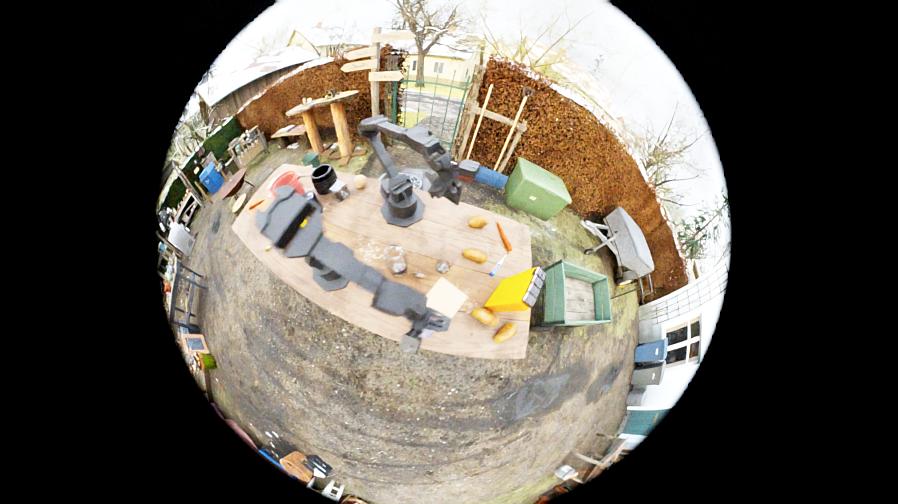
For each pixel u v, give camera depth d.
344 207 0.662
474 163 0.360
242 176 0.943
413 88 6.349
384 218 0.671
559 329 1.209
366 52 0.792
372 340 0.963
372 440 0.405
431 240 0.657
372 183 0.769
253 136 1.507
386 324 0.457
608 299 0.916
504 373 0.950
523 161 1.698
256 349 0.480
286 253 0.152
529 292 0.368
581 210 2.523
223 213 0.919
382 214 0.670
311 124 1.426
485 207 1.884
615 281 1.655
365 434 0.433
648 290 1.356
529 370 0.965
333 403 0.546
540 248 1.723
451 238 0.679
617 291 1.615
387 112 1.731
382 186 0.699
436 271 0.592
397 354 0.946
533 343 1.118
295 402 0.378
